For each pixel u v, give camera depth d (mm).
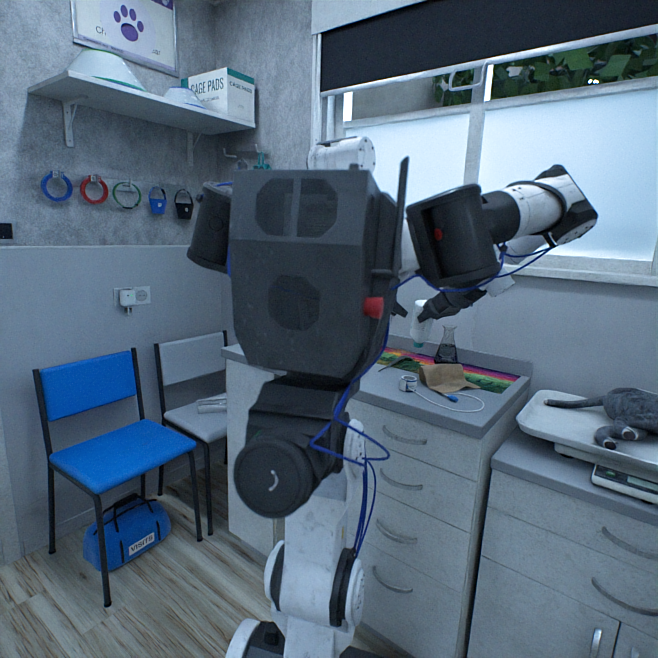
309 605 830
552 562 1047
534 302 1369
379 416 1230
